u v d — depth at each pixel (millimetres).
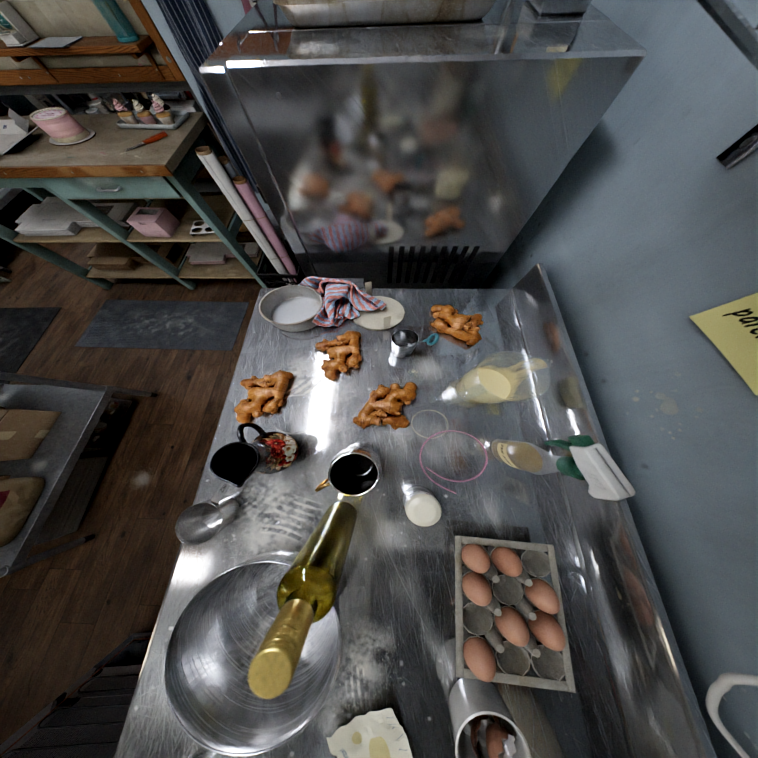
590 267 417
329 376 484
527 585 324
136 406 1404
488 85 288
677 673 253
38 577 1076
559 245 493
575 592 355
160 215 1229
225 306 1697
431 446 446
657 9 322
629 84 357
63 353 1570
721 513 249
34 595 1049
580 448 242
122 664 925
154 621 1004
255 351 541
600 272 397
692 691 247
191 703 258
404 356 513
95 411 1120
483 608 338
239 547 388
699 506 266
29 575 1079
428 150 358
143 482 1231
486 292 597
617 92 292
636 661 290
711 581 255
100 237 1312
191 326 1631
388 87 292
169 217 1277
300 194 431
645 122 333
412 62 271
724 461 248
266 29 323
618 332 364
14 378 872
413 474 427
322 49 285
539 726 302
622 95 367
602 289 392
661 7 317
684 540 279
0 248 2023
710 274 262
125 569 1080
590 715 305
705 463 262
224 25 807
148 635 972
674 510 289
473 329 513
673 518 289
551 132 333
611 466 231
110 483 1232
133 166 888
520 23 310
